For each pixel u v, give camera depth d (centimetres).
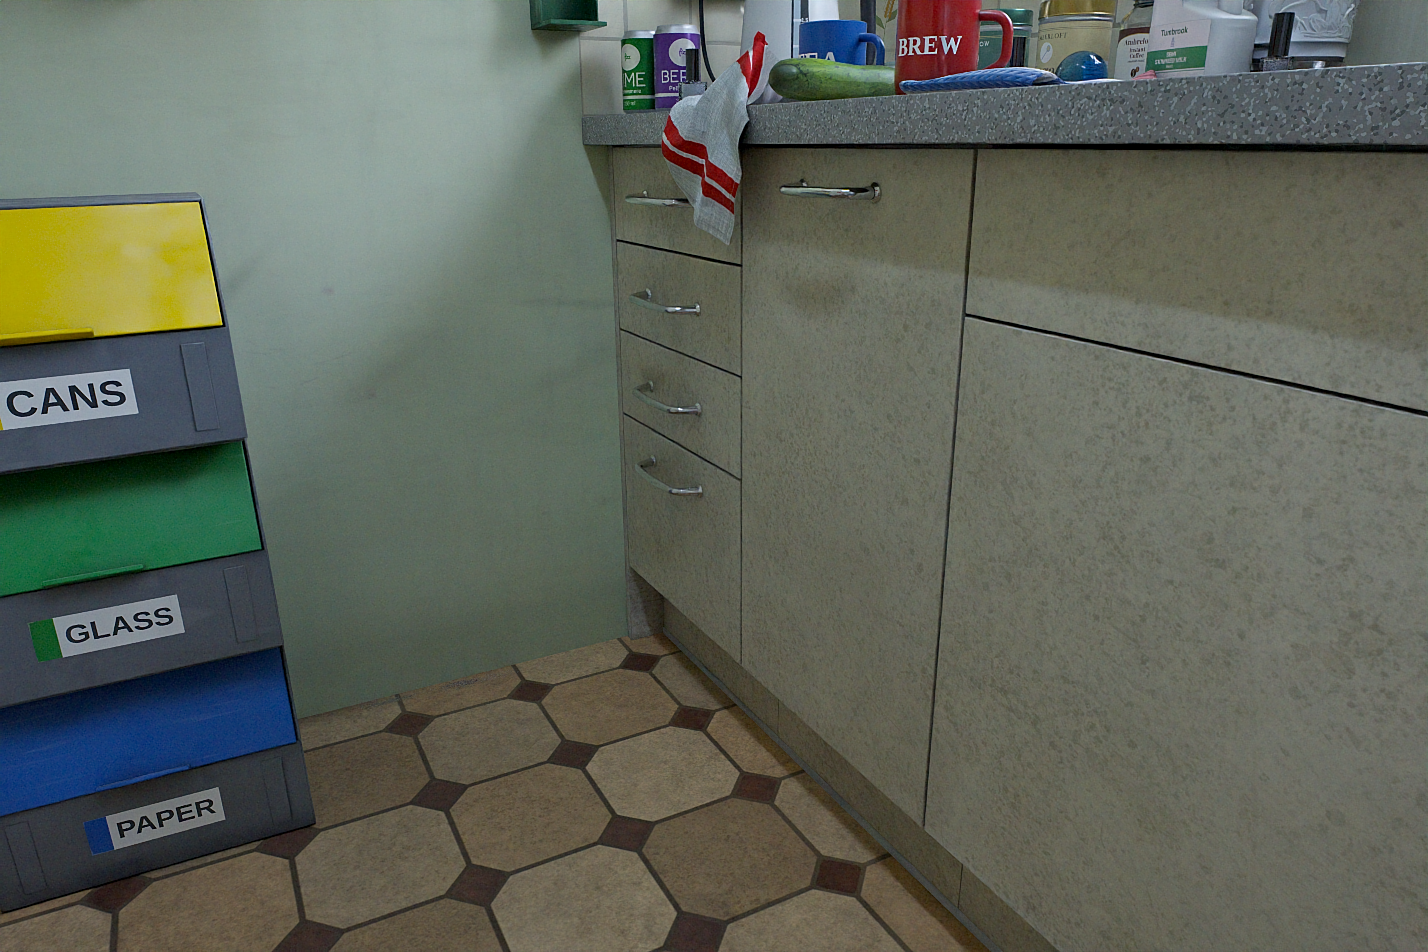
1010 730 90.3
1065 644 82.4
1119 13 132.4
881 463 101.3
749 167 114.6
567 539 167.6
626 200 137.2
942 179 86.2
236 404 110.6
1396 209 54.2
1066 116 68.4
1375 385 56.8
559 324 155.6
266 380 137.4
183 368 106.9
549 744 147.2
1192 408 67.9
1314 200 58.1
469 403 152.4
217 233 129.2
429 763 142.9
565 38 143.0
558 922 113.4
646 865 122.3
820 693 120.3
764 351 118.6
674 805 133.3
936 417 92.3
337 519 147.9
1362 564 59.2
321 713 155.7
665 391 146.2
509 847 125.6
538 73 142.7
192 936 111.6
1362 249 56.2
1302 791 65.2
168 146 123.7
